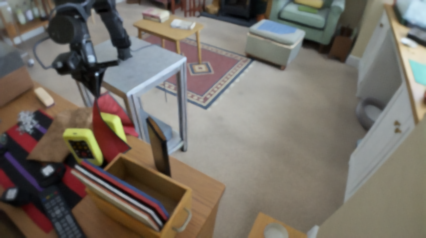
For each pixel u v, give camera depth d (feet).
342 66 8.369
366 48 7.697
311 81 7.497
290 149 5.330
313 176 4.795
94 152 1.945
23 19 8.460
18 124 2.437
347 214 2.674
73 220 1.635
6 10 8.125
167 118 5.950
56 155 2.066
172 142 4.735
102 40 9.201
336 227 2.828
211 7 11.669
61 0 1.580
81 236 1.556
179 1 13.293
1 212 1.601
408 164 1.789
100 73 1.967
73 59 1.592
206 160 5.017
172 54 3.642
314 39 8.670
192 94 6.720
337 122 6.071
